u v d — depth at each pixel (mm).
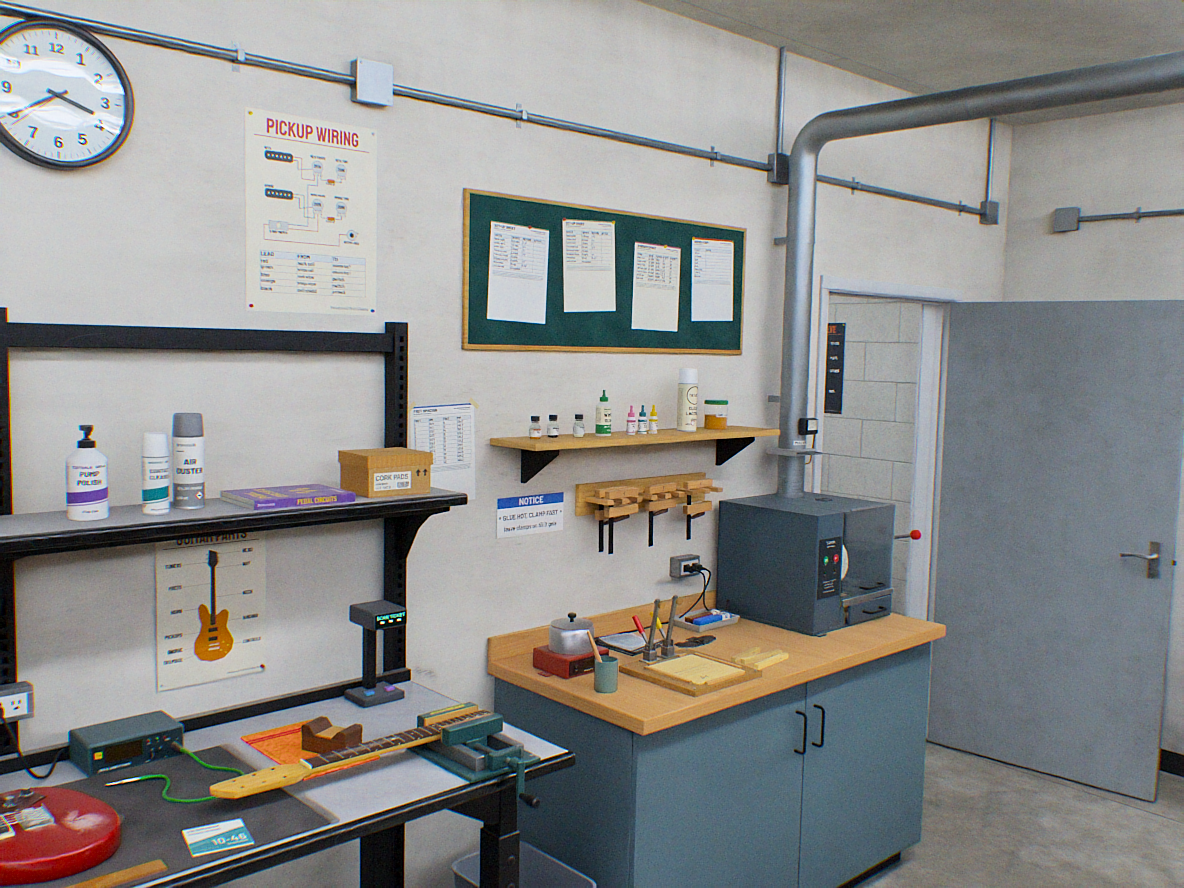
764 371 3944
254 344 2536
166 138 2407
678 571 3644
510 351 3126
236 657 2616
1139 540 4332
